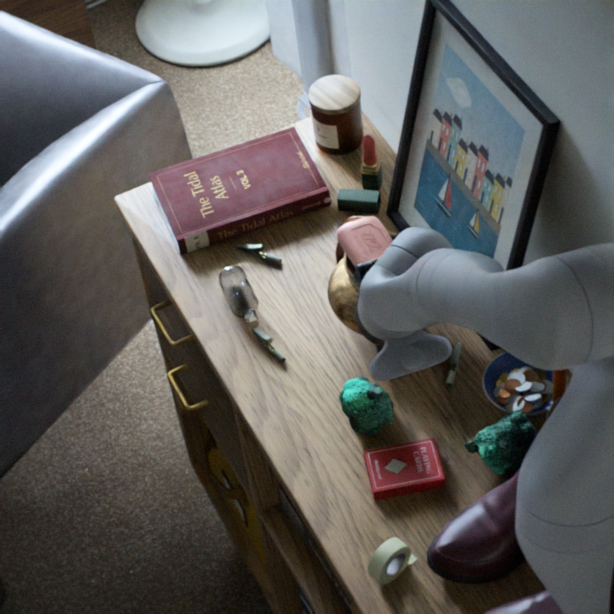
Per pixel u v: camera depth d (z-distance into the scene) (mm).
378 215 2408
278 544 2451
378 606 1985
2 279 2556
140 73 2752
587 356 1334
